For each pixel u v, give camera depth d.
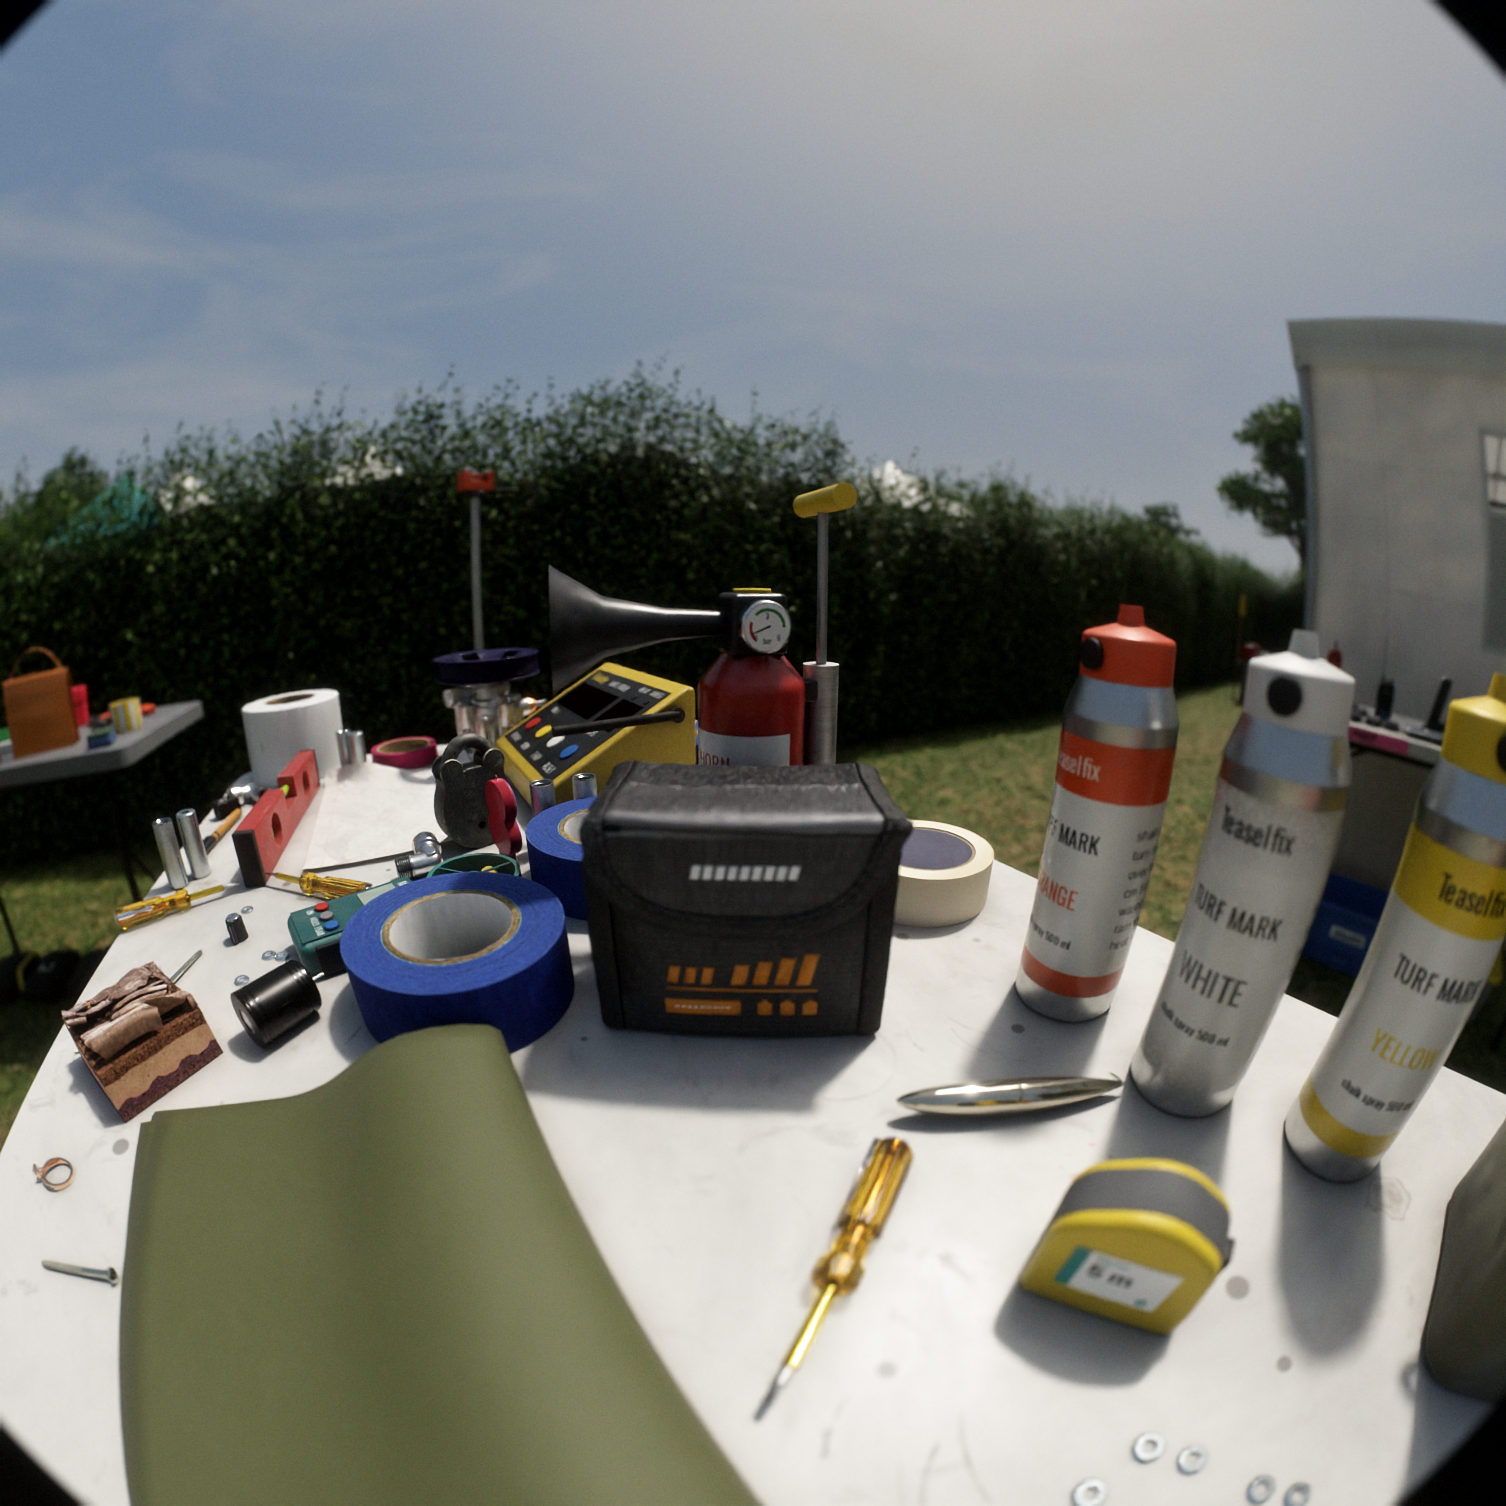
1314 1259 0.106
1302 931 0.178
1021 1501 0.064
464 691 0.799
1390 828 1.364
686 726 0.641
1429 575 1.131
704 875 0.279
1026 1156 0.214
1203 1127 0.201
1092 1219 0.131
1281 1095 0.200
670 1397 0.110
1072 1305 0.133
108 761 0.834
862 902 0.280
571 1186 0.208
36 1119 0.124
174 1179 0.141
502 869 0.473
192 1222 0.126
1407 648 1.261
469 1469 0.069
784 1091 0.271
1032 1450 0.082
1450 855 0.116
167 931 0.330
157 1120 0.167
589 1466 0.078
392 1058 0.230
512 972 0.286
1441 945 0.114
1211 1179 0.170
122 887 1.552
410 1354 0.104
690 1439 0.095
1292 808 0.172
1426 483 1.056
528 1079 0.270
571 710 0.724
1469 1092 0.128
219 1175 0.155
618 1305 0.143
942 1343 0.133
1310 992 1.119
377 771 0.722
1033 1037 0.293
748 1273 0.171
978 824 2.496
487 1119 0.210
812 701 0.432
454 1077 0.226
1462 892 0.108
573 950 0.390
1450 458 0.932
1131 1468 0.062
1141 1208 0.124
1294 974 1.199
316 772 0.671
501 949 0.305
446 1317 0.119
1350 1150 0.132
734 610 0.393
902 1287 0.159
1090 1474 0.066
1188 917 0.225
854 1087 0.271
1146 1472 0.058
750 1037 0.312
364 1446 0.068
